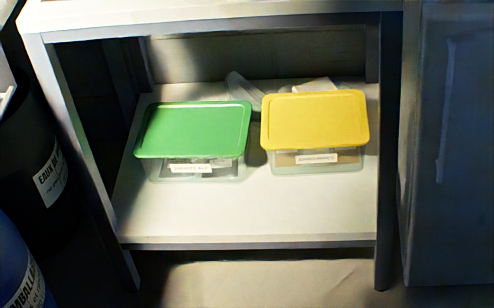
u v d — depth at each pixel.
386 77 1.280
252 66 2.038
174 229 1.673
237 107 1.785
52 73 1.322
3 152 1.674
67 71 2.091
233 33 1.961
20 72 1.766
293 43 1.969
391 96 1.311
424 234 1.573
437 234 1.570
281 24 1.216
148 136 1.744
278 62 2.021
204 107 1.799
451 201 1.488
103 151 2.268
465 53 1.208
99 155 2.256
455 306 1.718
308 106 1.759
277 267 1.870
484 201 1.482
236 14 1.204
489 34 1.175
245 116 1.751
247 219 1.672
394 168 1.448
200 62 2.039
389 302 1.752
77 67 2.078
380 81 1.289
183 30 1.238
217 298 1.819
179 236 1.661
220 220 1.678
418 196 1.483
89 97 2.163
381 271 1.708
